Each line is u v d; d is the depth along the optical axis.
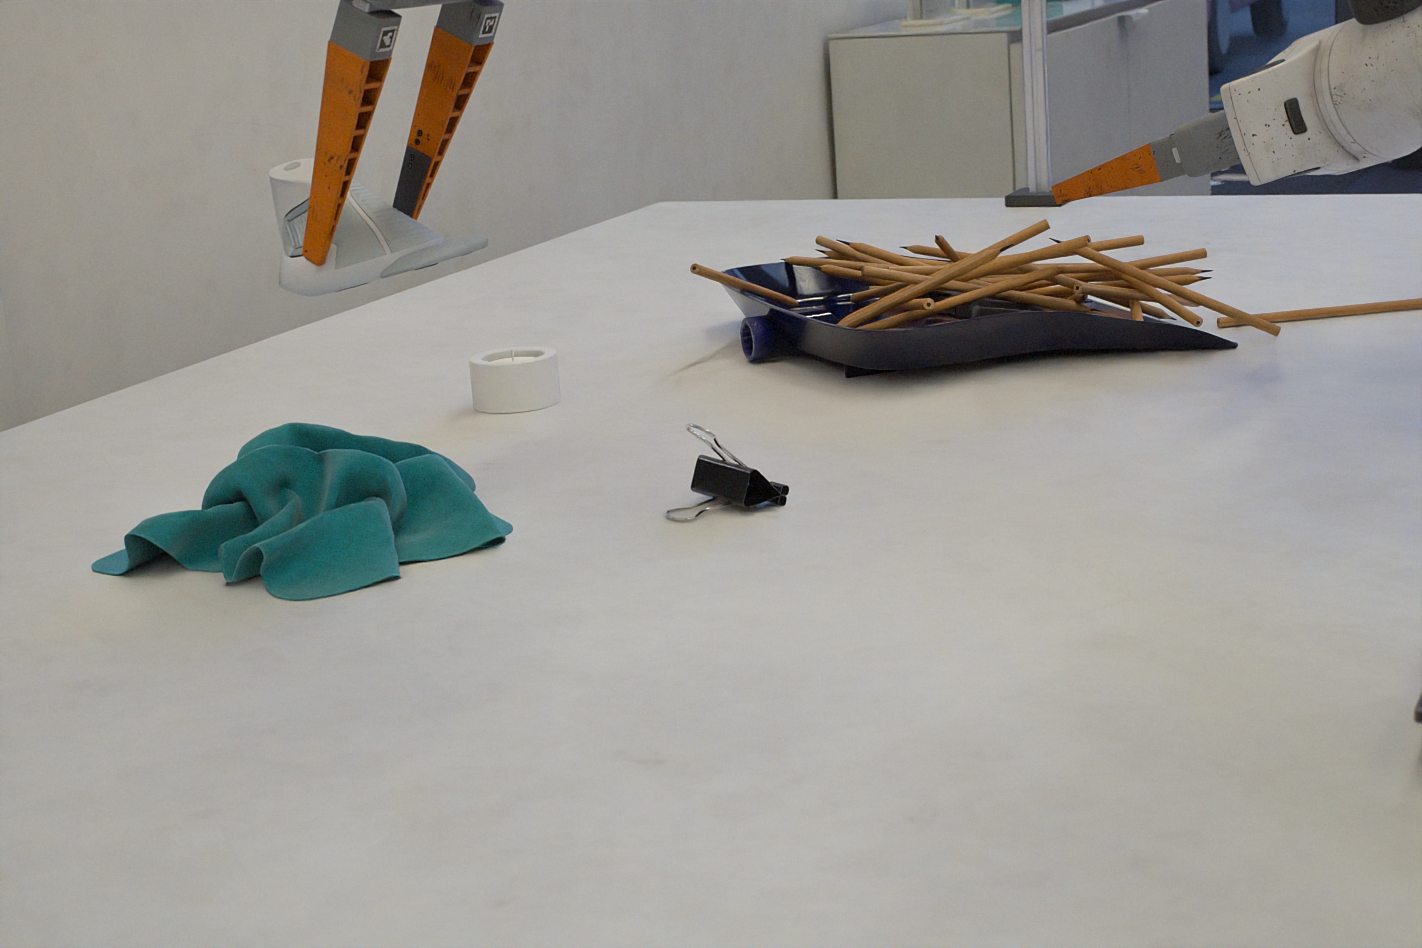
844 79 3.427
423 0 1.129
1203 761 0.857
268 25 2.179
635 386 1.589
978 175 3.377
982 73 3.334
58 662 1.077
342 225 1.205
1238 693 0.923
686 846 0.816
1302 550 1.105
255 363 1.779
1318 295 1.731
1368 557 1.086
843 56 3.418
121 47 1.987
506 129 2.595
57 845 0.858
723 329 1.771
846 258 1.785
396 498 1.217
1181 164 1.442
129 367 2.015
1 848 0.859
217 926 0.778
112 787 0.913
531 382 1.532
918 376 1.553
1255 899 0.740
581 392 1.583
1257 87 1.339
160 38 2.034
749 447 1.392
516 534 1.238
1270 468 1.256
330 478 1.220
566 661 1.025
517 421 1.509
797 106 3.356
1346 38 1.336
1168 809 0.816
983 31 3.317
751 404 1.507
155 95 2.031
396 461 1.301
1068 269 1.615
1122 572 1.092
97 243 1.970
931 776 0.863
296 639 1.085
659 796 0.863
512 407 1.533
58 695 1.030
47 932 0.783
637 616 1.081
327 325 1.921
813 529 1.205
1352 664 0.946
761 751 0.901
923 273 1.608
